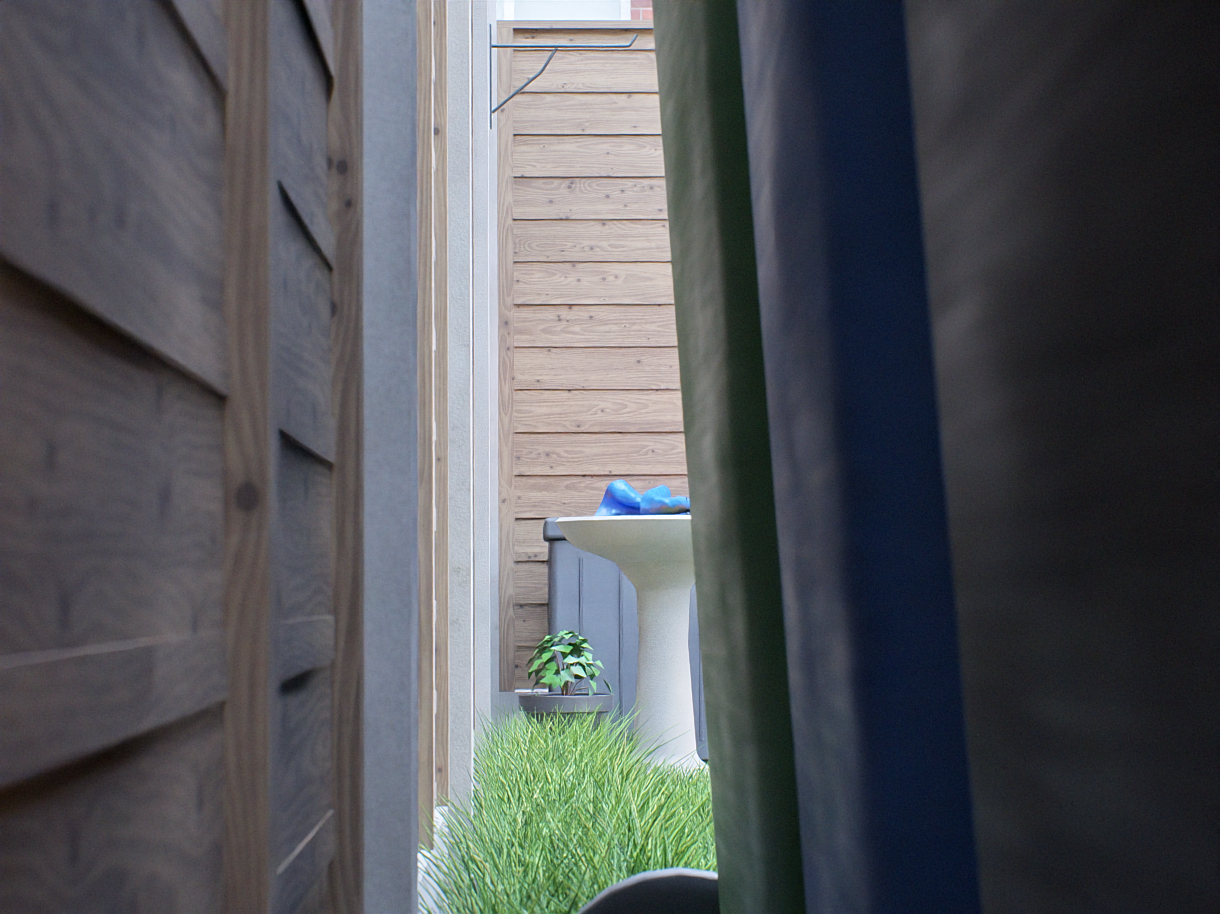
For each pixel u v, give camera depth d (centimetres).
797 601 132.9
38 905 62.3
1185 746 55.4
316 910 148.0
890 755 104.6
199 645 91.8
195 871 92.0
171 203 86.3
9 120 59.2
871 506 104.5
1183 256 53.1
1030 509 69.0
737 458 166.8
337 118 158.2
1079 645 64.5
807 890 140.2
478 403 527.5
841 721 112.5
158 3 83.5
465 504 344.0
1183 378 53.7
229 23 101.8
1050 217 64.5
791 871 165.3
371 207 162.1
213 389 97.5
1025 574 70.2
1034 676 70.0
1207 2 50.3
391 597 161.1
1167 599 56.1
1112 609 60.9
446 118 342.1
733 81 164.6
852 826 110.7
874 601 104.7
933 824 103.5
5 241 57.7
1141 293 56.5
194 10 91.2
